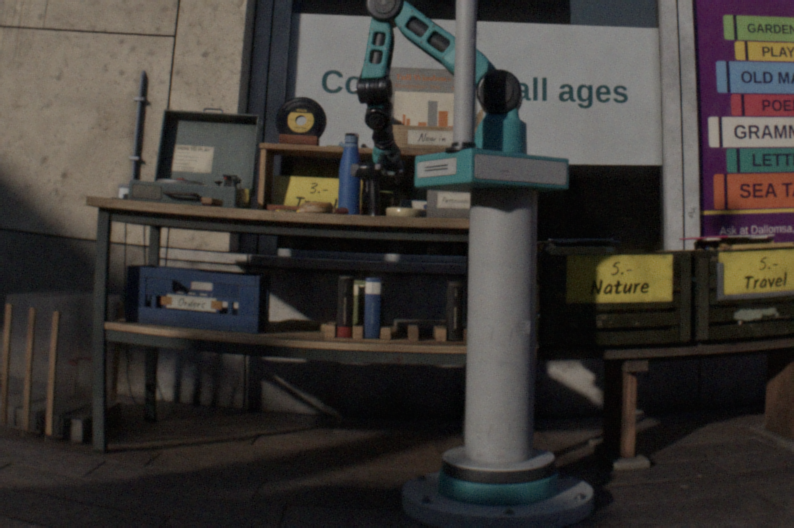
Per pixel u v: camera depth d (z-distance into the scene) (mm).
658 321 2303
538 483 1825
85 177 3205
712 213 3632
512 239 2032
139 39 3387
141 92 3303
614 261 2345
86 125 3265
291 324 2536
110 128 3272
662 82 3764
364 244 6956
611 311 2393
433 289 3201
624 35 3833
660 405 3133
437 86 3057
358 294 2469
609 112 3726
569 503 1794
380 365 3098
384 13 2275
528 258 2041
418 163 2114
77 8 3399
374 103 2269
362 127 3616
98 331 2166
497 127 2140
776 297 2348
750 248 2385
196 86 3355
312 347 2218
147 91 3330
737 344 2341
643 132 3713
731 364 3199
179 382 3001
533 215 2087
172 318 2291
